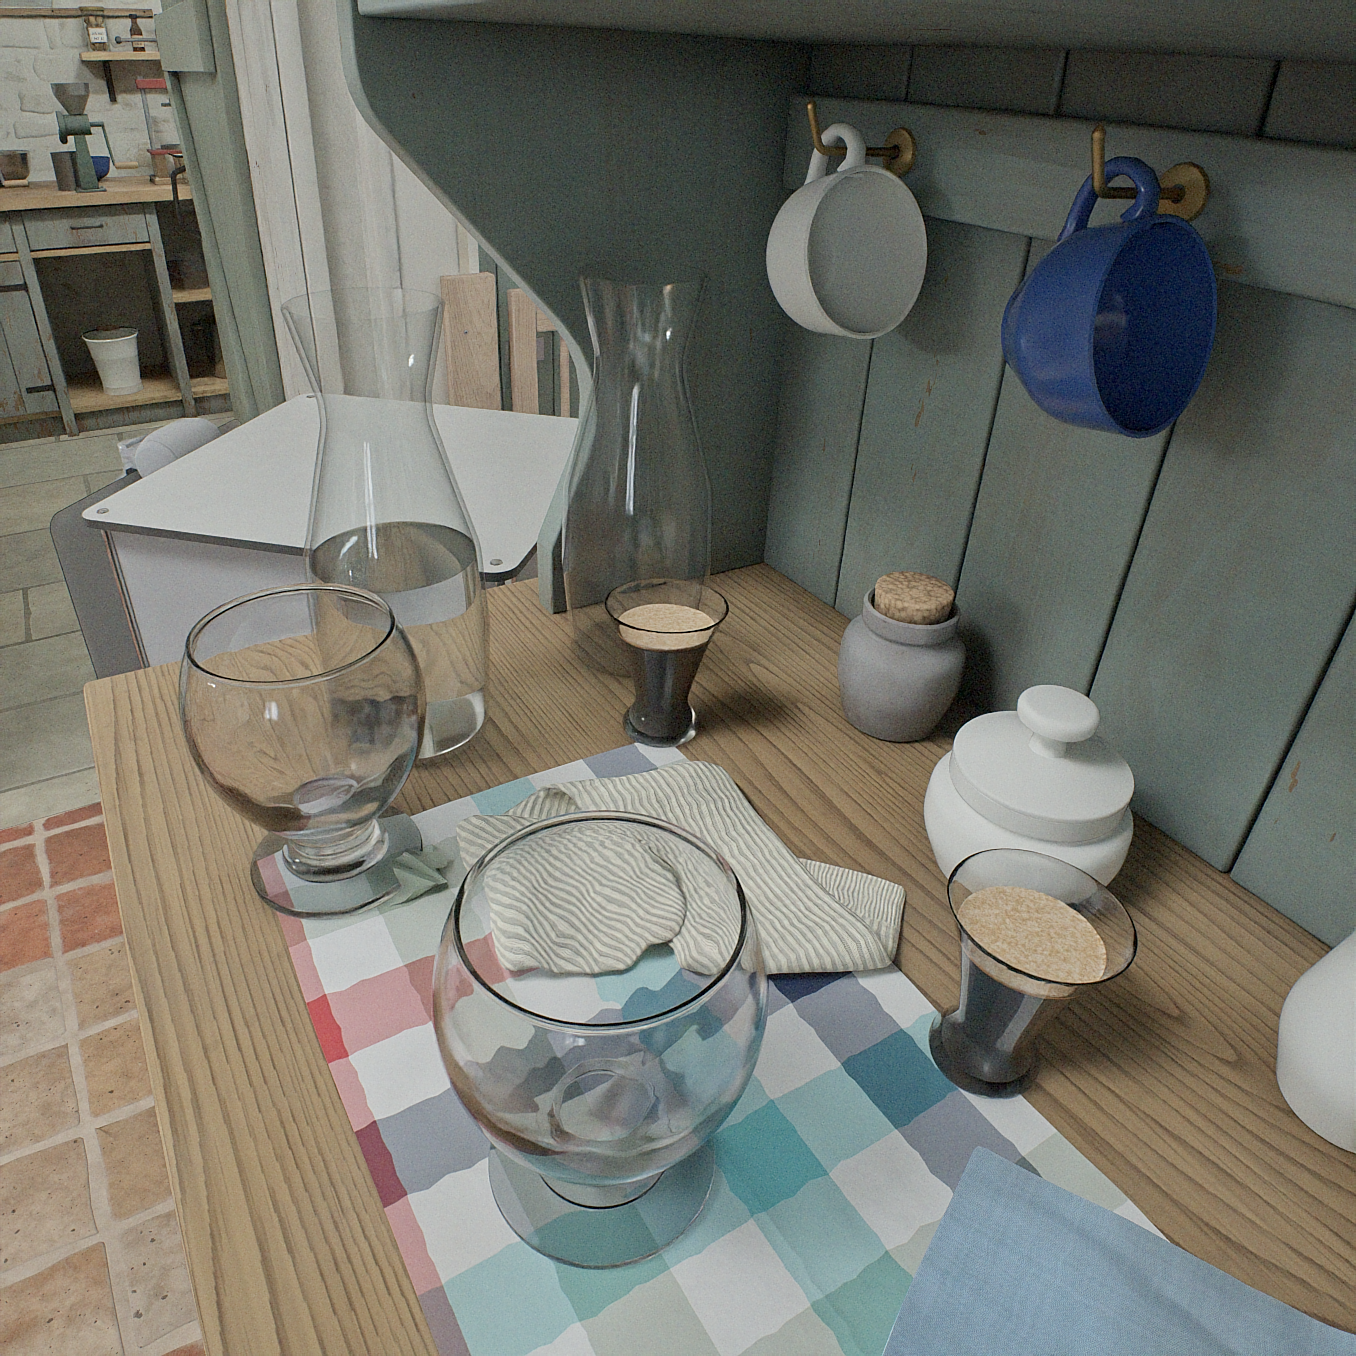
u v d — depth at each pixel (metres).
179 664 0.611
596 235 0.565
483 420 1.185
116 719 0.558
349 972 0.411
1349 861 0.424
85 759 1.963
